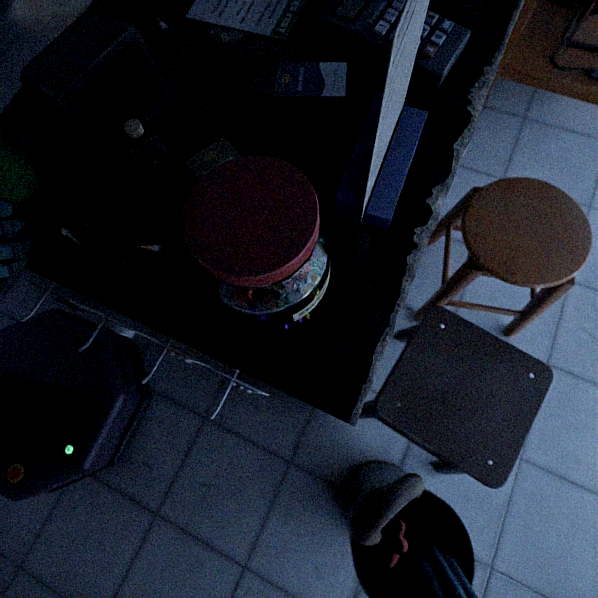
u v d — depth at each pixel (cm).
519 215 96.4
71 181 45.0
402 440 123.3
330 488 120.6
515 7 47.9
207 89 47.8
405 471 120.4
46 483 104.4
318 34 49.2
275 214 24.2
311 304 30.9
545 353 128.1
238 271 23.1
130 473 126.9
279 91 46.6
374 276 38.2
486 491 116.9
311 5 50.9
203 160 44.3
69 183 44.9
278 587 113.6
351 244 39.5
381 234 39.6
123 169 44.9
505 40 46.4
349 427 125.8
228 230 24.1
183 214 24.7
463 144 42.4
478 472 79.1
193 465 126.1
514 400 82.8
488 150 154.4
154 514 122.4
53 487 109.1
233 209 24.5
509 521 114.0
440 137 42.7
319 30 47.0
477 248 94.4
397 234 39.4
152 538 120.4
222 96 47.2
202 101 47.2
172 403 133.0
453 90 44.6
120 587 116.9
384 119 28.4
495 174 150.7
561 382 124.8
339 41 46.7
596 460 117.1
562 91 139.7
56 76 36.7
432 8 49.0
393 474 96.0
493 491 116.7
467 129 42.8
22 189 43.1
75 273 41.1
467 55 46.1
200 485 124.0
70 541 122.0
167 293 39.5
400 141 40.4
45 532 123.4
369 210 38.1
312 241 23.9
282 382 35.7
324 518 118.2
